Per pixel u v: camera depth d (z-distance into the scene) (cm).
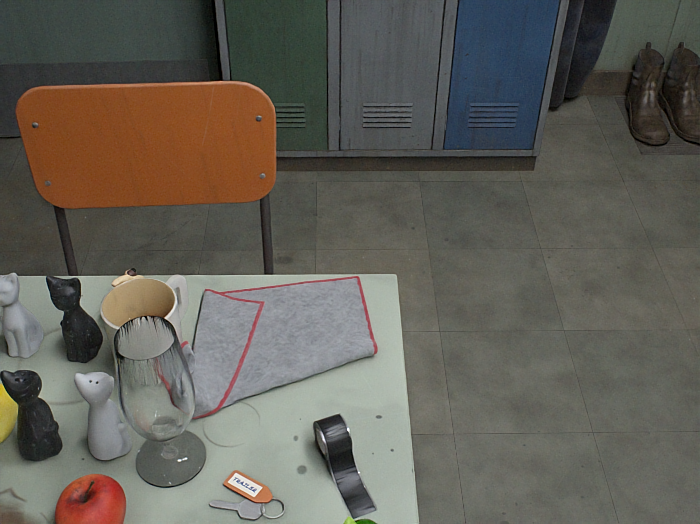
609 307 211.5
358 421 93.2
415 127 241.6
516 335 204.1
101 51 245.3
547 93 235.1
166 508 85.0
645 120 265.0
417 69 229.3
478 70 229.9
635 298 214.0
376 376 98.0
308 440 91.3
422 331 204.7
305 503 85.6
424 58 227.2
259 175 137.8
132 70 249.9
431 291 215.0
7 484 86.8
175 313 92.8
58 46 243.3
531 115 239.8
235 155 135.6
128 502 85.4
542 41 224.6
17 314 96.3
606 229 234.1
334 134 242.6
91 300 106.6
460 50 225.8
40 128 130.7
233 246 227.0
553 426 184.3
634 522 167.2
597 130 270.6
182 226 232.9
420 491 171.9
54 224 232.9
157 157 134.7
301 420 93.2
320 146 245.2
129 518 84.1
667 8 267.4
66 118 130.1
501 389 191.7
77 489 80.4
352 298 107.0
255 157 136.0
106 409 86.2
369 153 247.2
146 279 95.7
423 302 212.1
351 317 104.5
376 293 108.2
